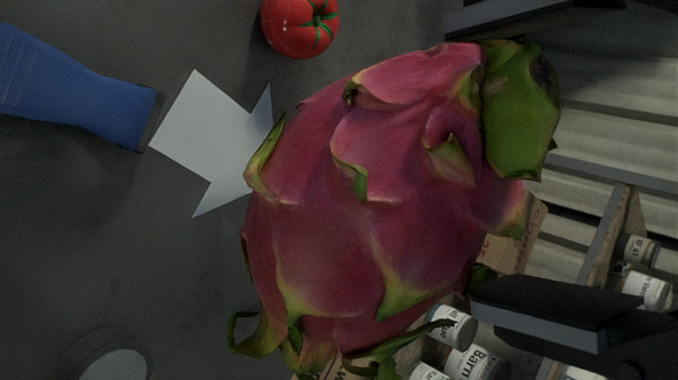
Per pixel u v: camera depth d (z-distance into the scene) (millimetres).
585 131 2264
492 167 126
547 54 2503
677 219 1952
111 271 406
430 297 148
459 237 135
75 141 360
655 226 1985
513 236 134
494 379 1661
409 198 126
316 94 149
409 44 613
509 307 133
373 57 571
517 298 137
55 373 388
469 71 118
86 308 399
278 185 141
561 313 124
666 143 2077
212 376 517
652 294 1529
